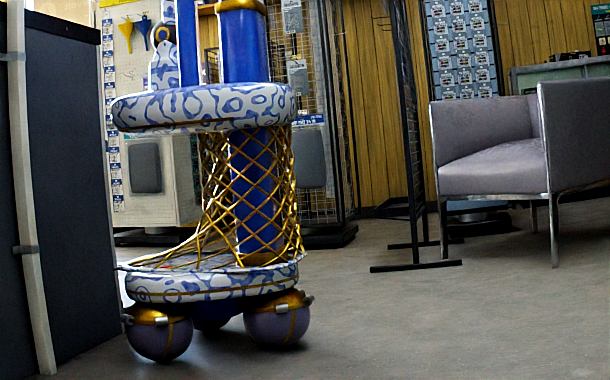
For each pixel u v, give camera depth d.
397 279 2.532
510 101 3.087
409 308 2.036
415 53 4.961
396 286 2.402
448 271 2.553
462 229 3.381
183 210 4.234
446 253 2.846
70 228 1.795
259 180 1.685
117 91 4.326
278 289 1.679
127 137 4.246
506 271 2.375
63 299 1.691
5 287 1.463
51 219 1.713
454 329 1.716
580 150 2.407
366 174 4.957
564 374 1.204
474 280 2.312
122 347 1.786
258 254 1.702
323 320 2.006
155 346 1.576
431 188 4.814
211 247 3.997
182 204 4.233
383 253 3.214
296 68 3.699
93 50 2.064
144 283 1.613
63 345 1.639
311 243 3.570
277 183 1.716
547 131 2.336
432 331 1.730
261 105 1.649
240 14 1.796
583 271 2.124
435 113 2.913
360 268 2.871
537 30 4.729
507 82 4.750
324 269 2.938
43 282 1.620
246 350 1.727
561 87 2.407
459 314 1.869
